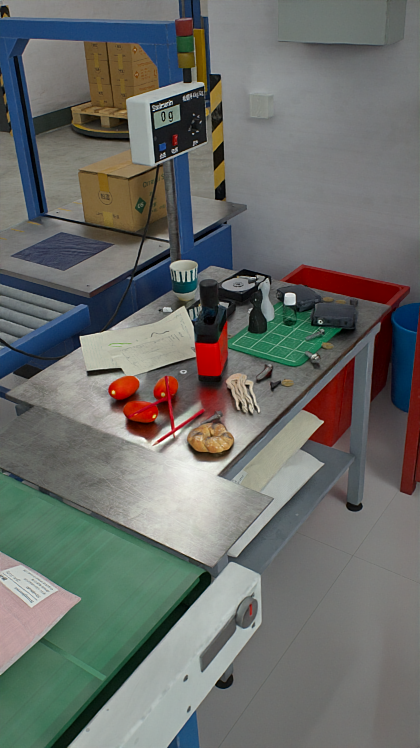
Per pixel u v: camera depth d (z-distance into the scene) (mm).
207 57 7442
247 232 3261
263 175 3082
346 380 2570
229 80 2970
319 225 3038
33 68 6736
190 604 1212
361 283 2883
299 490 2142
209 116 7256
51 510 1338
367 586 2110
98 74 6672
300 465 2096
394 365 2777
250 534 1912
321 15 2484
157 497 1372
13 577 1083
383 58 2588
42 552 1249
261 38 2812
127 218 2859
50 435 1558
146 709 995
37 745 954
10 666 1059
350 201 2910
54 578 1198
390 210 2832
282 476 2046
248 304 2090
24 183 3021
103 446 1516
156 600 1148
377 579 2130
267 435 1641
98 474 1439
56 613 1074
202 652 1081
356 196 2886
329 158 2877
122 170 2844
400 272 2927
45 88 6909
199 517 1321
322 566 2183
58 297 2806
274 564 2200
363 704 1797
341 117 2774
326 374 1838
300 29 2547
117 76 6562
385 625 1992
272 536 1989
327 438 2631
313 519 2355
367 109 2704
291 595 2096
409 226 2817
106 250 2722
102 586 1178
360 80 2670
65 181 5640
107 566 1214
